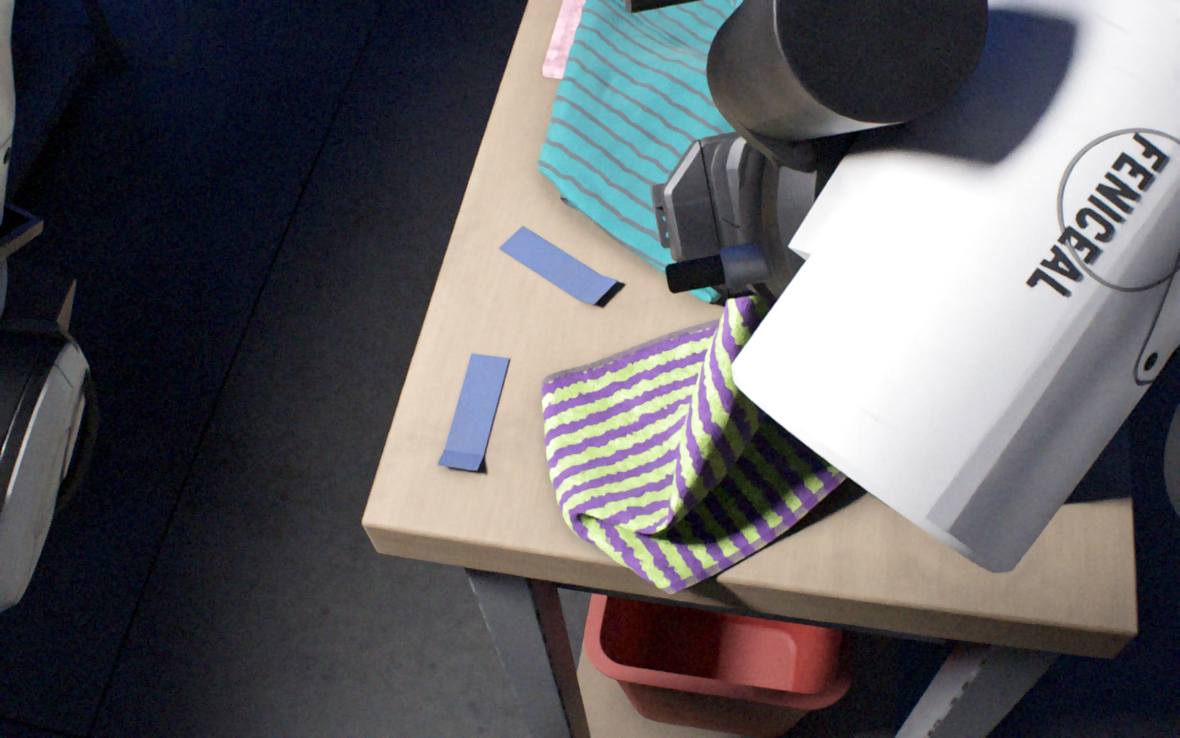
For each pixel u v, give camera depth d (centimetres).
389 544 62.3
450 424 63.6
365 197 189.8
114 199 193.1
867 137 23.6
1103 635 55.6
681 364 64.6
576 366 65.2
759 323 50.7
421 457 62.6
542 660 79.8
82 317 179.7
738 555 58.3
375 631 149.1
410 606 150.8
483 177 73.3
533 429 63.1
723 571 58.1
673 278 30.7
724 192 36.3
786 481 59.0
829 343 19.6
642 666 125.0
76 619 151.8
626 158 71.0
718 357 51.8
